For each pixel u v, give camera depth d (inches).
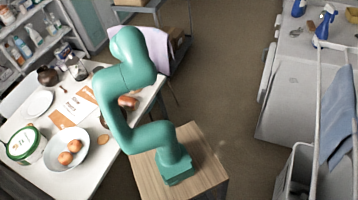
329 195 42.61
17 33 83.95
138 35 20.36
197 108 76.49
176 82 86.51
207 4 124.36
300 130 53.50
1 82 73.01
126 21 122.15
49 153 36.40
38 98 48.58
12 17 69.04
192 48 99.19
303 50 39.53
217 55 93.36
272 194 54.61
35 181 35.01
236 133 67.82
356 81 36.22
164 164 29.57
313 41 39.44
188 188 30.03
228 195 56.36
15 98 48.46
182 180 30.86
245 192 56.14
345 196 35.89
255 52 91.00
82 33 96.89
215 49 96.21
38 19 91.10
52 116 44.12
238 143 65.53
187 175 30.27
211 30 106.29
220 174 30.61
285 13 48.50
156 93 45.09
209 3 124.84
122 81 20.09
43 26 94.39
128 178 63.62
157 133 23.73
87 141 37.27
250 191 56.09
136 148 23.65
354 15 44.19
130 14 121.72
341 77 21.43
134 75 20.13
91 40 100.04
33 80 51.71
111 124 21.79
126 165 66.44
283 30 44.34
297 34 42.08
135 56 20.05
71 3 84.30
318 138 17.01
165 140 24.14
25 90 50.33
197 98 79.46
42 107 46.36
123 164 66.81
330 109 21.65
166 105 79.55
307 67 39.00
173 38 88.50
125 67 20.18
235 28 104.48
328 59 37.11
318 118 18.17
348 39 39.87
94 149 37.55
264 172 58.68
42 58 98.37
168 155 26.90
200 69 89.28
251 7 115.54
